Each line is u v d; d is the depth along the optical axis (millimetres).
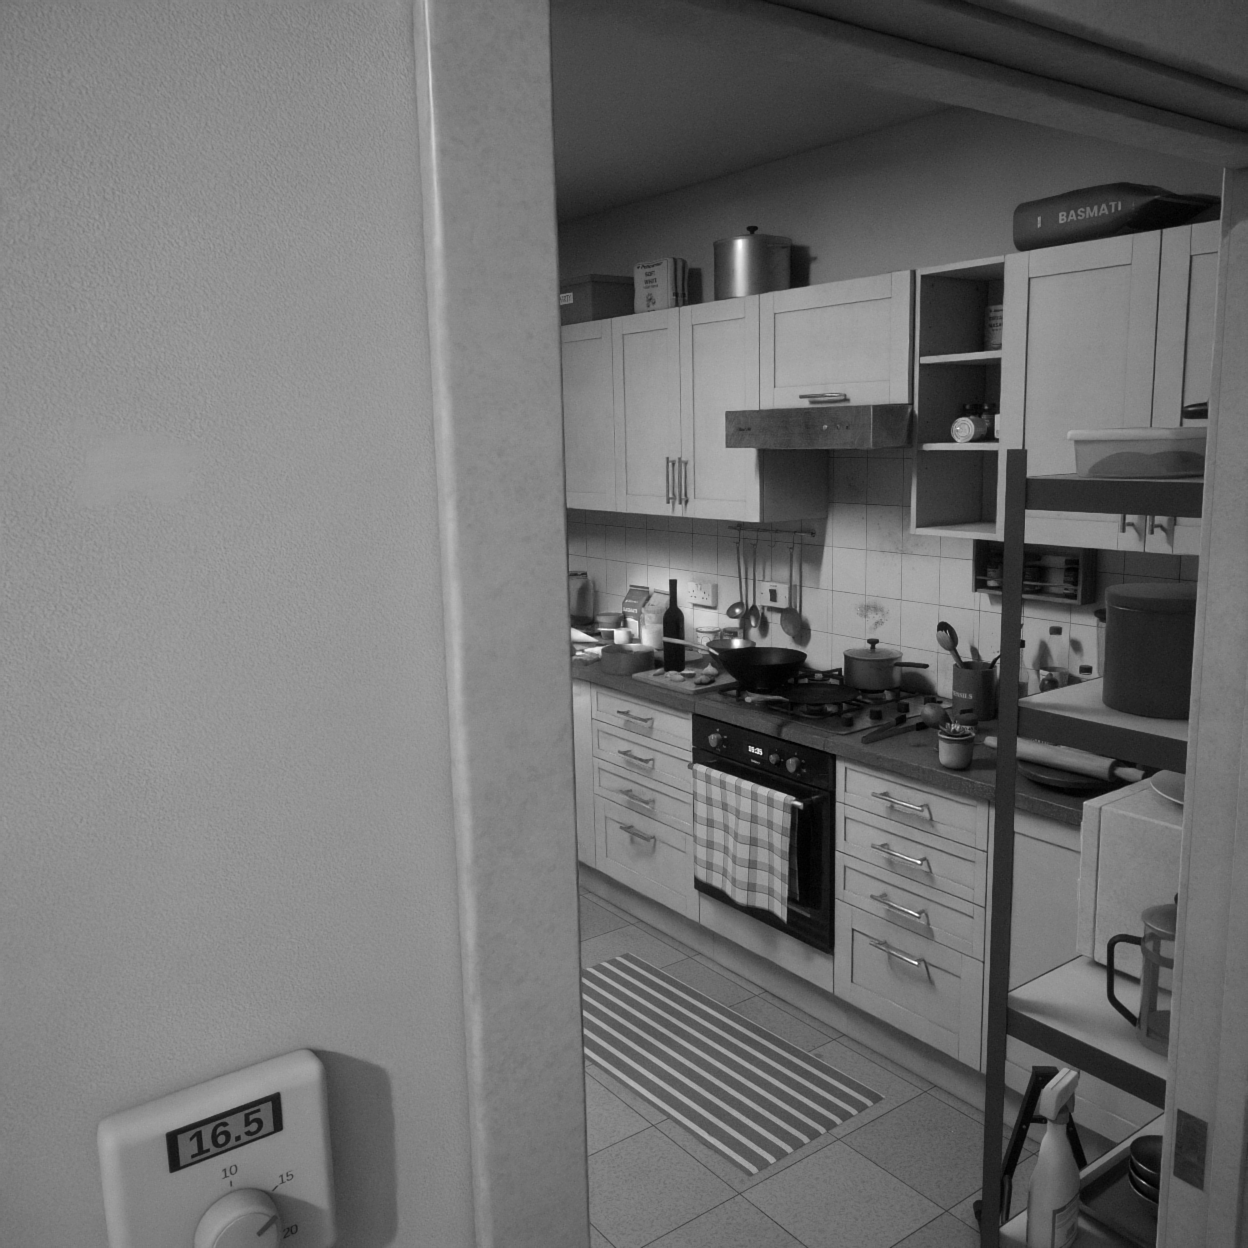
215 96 411
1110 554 2999
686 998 3501
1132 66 741
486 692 492
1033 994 1703
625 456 4184
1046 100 770
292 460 444
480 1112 519
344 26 435
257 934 459
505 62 460
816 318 3337
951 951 2842
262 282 429
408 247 461
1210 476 1115
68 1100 423
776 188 3840
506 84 462
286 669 453
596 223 4697
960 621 3421
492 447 479
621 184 4140
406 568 478
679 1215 2545
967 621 3400
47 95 379
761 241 3609
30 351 386
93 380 398
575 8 614
